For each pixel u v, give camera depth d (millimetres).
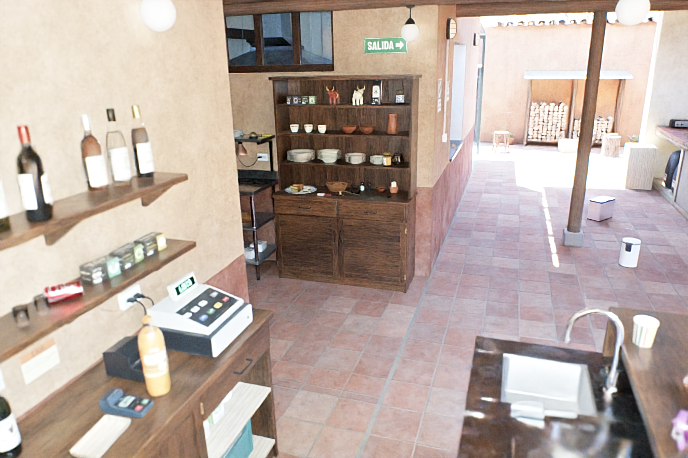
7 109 1648
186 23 2507
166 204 2477
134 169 2244
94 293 1837
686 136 7235
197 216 2736
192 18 2550
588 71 5265
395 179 4872
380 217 4571
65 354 1957
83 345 2041
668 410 1433
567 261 5400
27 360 1791
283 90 4832
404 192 4807
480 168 9996
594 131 11755
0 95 1621
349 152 4930
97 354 2118
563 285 4839
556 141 12115
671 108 8163
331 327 4178
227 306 2300
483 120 12838
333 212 4699
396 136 4448
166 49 2381
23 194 1558
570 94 12039
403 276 4683
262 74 4968
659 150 8406
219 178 2915
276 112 4728
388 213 4535
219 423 2408
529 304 4483
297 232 4889
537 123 12079
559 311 4347
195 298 2293
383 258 4694
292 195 4788
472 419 1717
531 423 1671
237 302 2350
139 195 1969
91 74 1969
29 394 1814
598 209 6613
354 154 4831
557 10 5164
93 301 1785
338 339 3994
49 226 1585
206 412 2035
